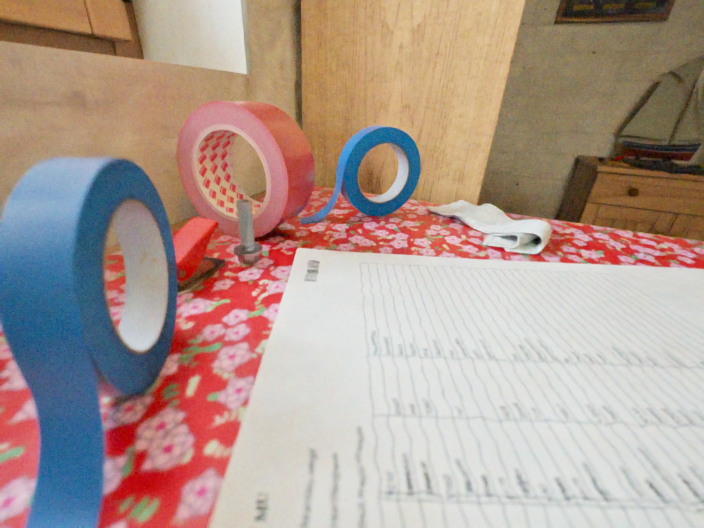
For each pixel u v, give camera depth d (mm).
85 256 103
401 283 252
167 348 172
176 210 380
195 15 442
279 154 264
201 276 244
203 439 132
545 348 189
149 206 157
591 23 1605
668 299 247
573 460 130
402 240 332
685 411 154
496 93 433
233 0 416
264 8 437
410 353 181
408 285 249
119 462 123
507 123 1903
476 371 171
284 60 504
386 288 244
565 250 327
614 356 185
